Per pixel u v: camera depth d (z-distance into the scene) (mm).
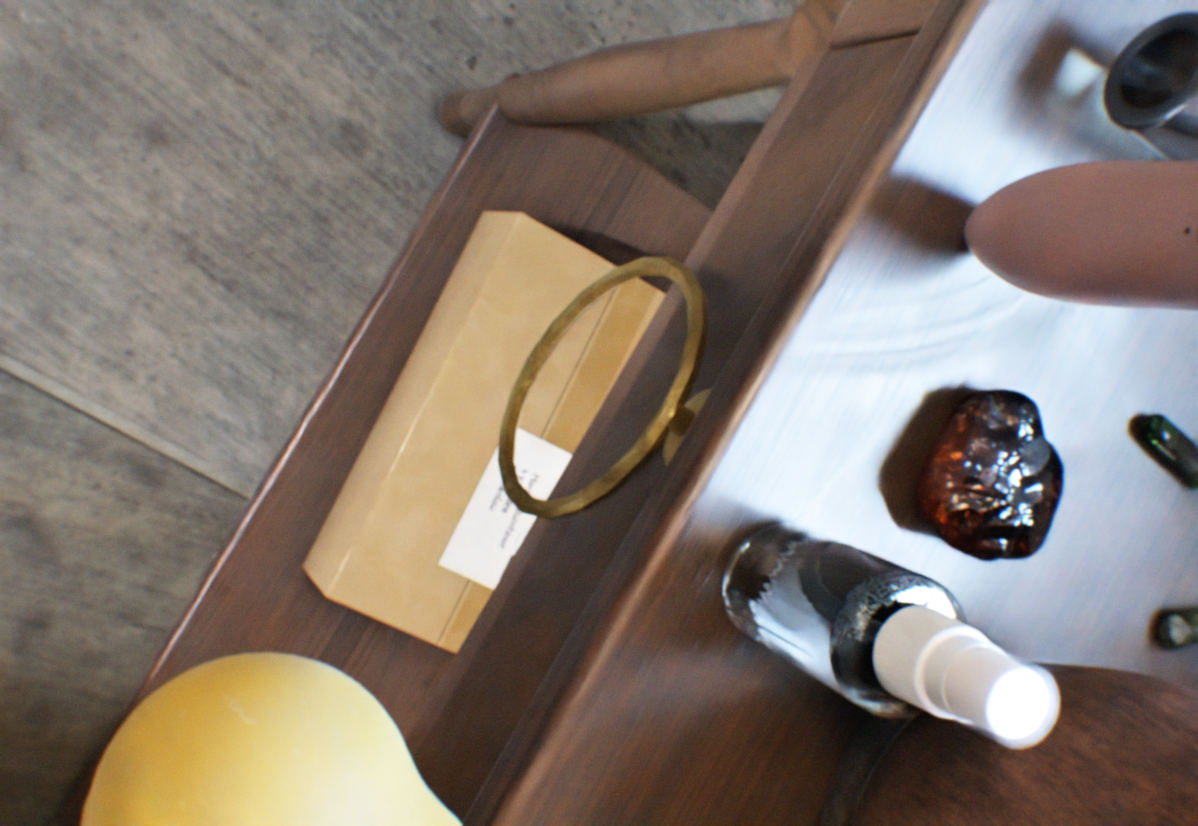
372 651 1070
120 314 1152
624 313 1012
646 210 1100
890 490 464
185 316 1168
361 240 1206
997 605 482
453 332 989
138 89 1138
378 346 1045
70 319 1141
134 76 1136
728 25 1290
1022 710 348
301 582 1047
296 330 1197
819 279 449
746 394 446
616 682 441
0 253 1120
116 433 1161
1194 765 380
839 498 459
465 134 1189
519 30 1230
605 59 860
